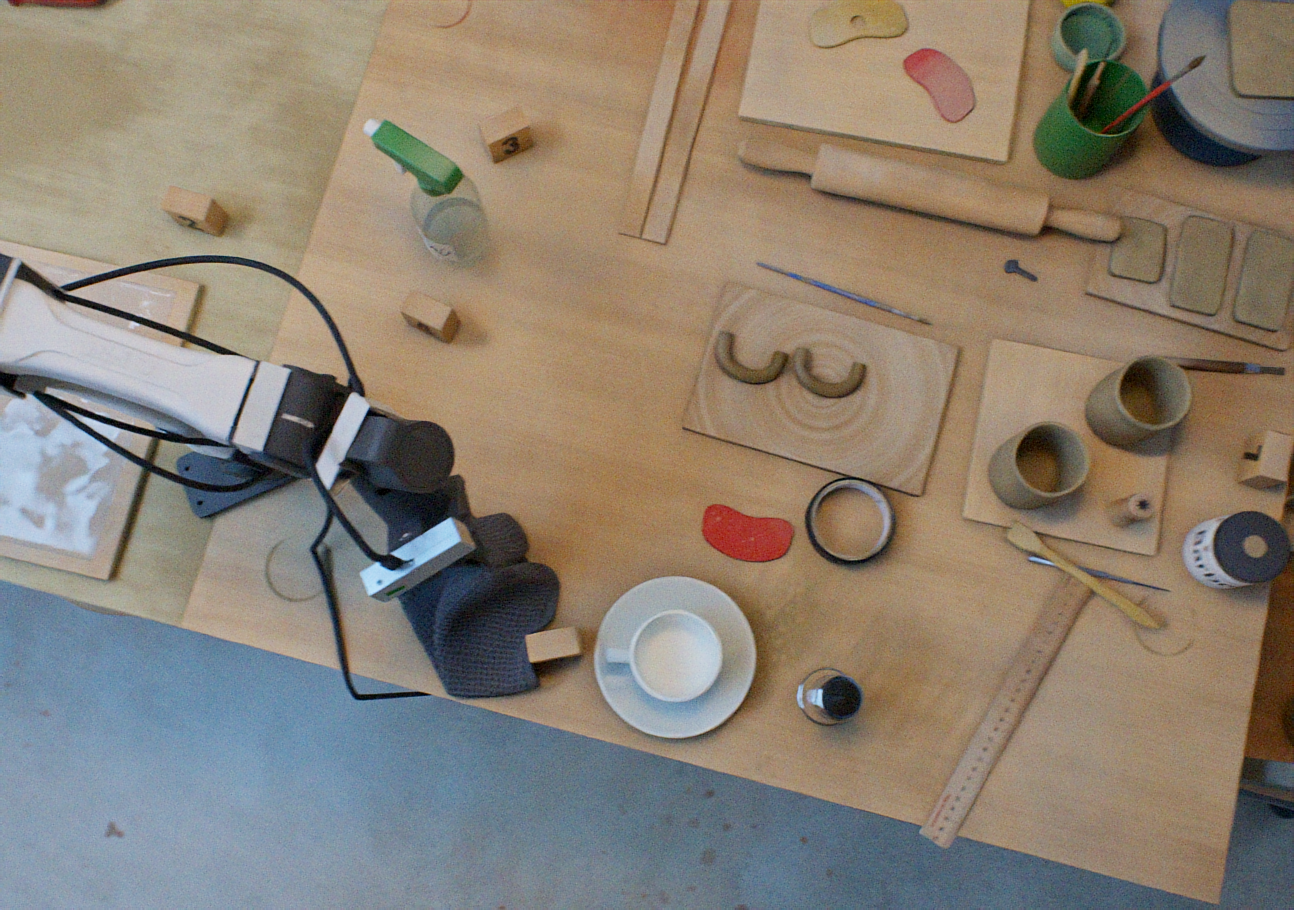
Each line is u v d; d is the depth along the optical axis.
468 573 1.153
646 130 1.280
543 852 1.893
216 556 1.199
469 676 1.160
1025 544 1.188
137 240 1.262
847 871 1.888
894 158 1.238
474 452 1.219
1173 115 1.274
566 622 1.187
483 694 1.160
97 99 1.292
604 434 1.223
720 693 1.161
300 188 1.273
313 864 1.889
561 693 1.174
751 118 1.279
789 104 1.279
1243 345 1.241
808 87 1.283
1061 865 1.889
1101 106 1.262
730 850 1.893
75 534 1.191
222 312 1.247
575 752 1.922
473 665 1.165
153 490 1.211
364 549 0.878
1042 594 1.192
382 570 0.922
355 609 1.189
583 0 1.316
